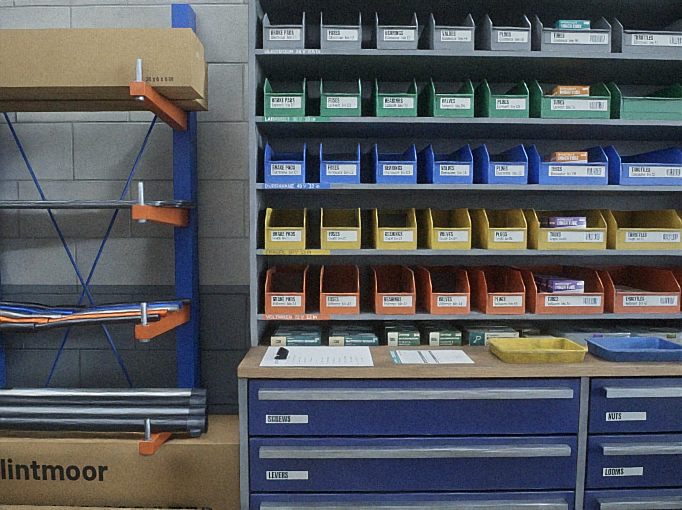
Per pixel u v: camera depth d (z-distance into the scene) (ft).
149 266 6.156
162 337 6.212
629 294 5.204
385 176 5.099
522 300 5.185
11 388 5.633
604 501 4.554
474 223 5.616
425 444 4.562
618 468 4.595
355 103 5.035
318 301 6.012
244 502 4.596
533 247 5.265
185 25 5.674
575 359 4.617
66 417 4.840
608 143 6.063
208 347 6.226
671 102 5.069
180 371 5.940
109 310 5.180
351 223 6.070
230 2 5.954
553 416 4.556
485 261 6.145
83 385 6.243
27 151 6.048
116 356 6.034
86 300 6.172
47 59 4.549
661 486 5.018
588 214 5.498
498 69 5.470
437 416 4.545
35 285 6.154
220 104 6.034
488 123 5.089
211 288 6.177
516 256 6.144
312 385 4.515
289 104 5.029
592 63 5.214
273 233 5.121
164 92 4.820
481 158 5.341
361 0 5.278
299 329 5.614
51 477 5.103
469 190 5.290
